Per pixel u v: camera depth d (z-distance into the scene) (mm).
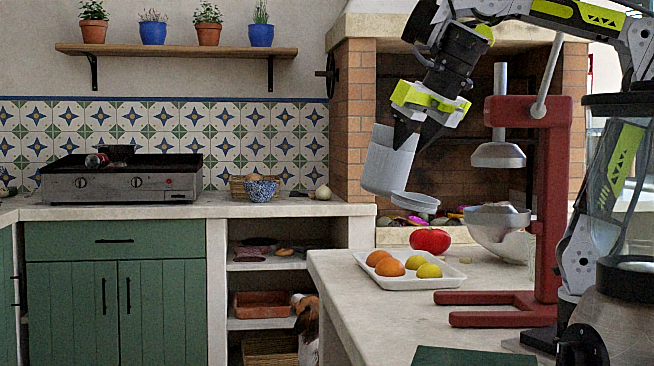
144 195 2688
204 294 2712
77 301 2647
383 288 1312
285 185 3333
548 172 1106
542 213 1118
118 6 3162
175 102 3225
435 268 1394
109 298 2662
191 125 3245
